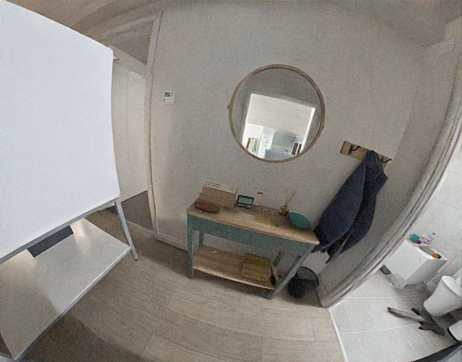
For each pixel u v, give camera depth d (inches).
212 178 35.10
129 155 66.28
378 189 20.77
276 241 25.35
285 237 24.00
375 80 18.03
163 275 36.95
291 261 41.50
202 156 33.26
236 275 35.38
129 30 22.63
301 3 15.23
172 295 31.82
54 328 12.78
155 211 44.67
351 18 13.99
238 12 18.46
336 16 14.73
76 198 17.85
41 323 9.61
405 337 17.29
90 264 25.35
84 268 23.69
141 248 44.16
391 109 19.16
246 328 26.83
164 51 24.20
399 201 20.19
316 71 20.85
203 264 37.03
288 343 23.35
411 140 18.12
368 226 23.26
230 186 32.39
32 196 10.55
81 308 19.66
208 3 18.17
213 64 24.21
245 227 24.83
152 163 37.16
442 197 35.31
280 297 36.18
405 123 19.08
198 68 25.03
